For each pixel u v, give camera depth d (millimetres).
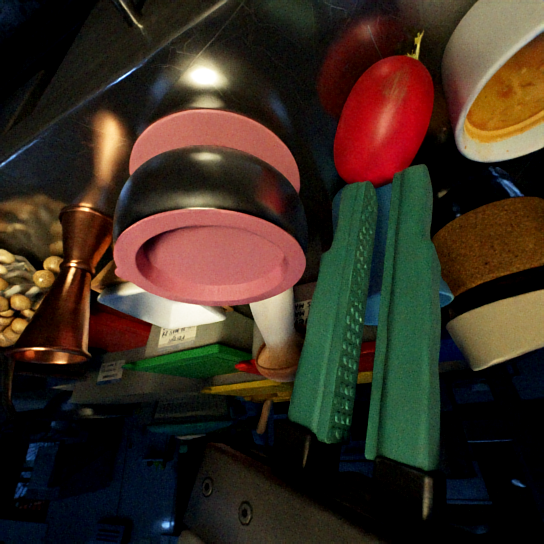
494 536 2311
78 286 200
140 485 3701
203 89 146
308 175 203
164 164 136
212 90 147
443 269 196
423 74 122
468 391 2635
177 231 157
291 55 135
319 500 60
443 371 2067
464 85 113
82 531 3796
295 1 117
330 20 124
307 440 74
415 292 78
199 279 212
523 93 122
